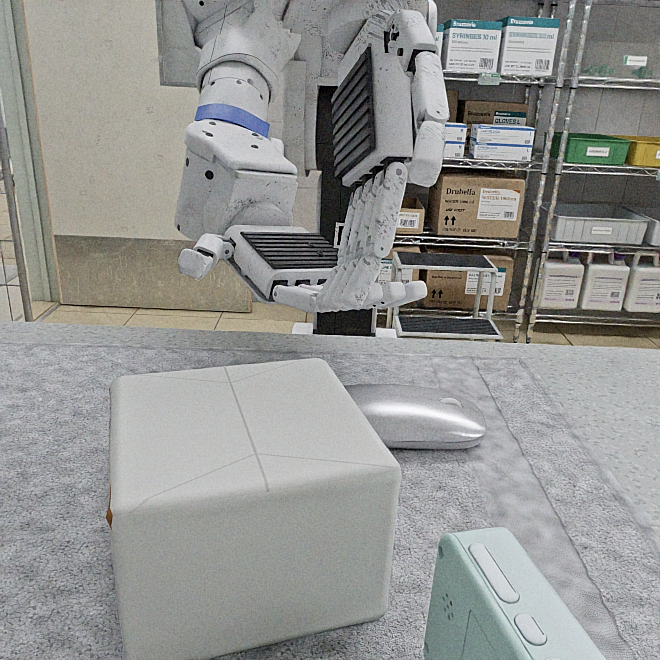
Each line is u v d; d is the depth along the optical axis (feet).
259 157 1.719
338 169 1.340
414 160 0.855
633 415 1.431
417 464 1.185
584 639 0.564
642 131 9.631
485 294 9.217
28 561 0.907
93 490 1.065
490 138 8.393
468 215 8.803
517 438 1.289
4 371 1.462
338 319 3.566
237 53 2.224
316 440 0.787
